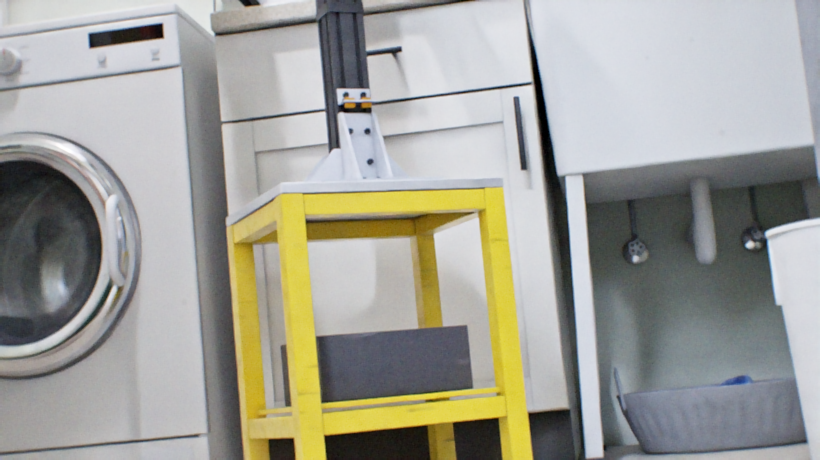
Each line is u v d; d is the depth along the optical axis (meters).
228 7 3.153
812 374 1.884
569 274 2.955
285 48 2.513
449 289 2.420
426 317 2.282
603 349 2.925
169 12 2.469
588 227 2.960
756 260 2.895
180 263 2.411
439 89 2.457
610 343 2.924
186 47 2.506
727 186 2.756
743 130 2.354
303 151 2.493
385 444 2.483
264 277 2.470
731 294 2.895
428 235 2.307
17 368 2.393
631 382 2.907
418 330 2.030
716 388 2.328
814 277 1.867
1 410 2.433
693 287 2.909
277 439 2.517
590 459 2.345
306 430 1.876
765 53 2.355
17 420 2.426
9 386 2.436
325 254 2.464
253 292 2.172
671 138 2.372
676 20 2.382
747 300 2.888
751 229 2.893
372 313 2.437
